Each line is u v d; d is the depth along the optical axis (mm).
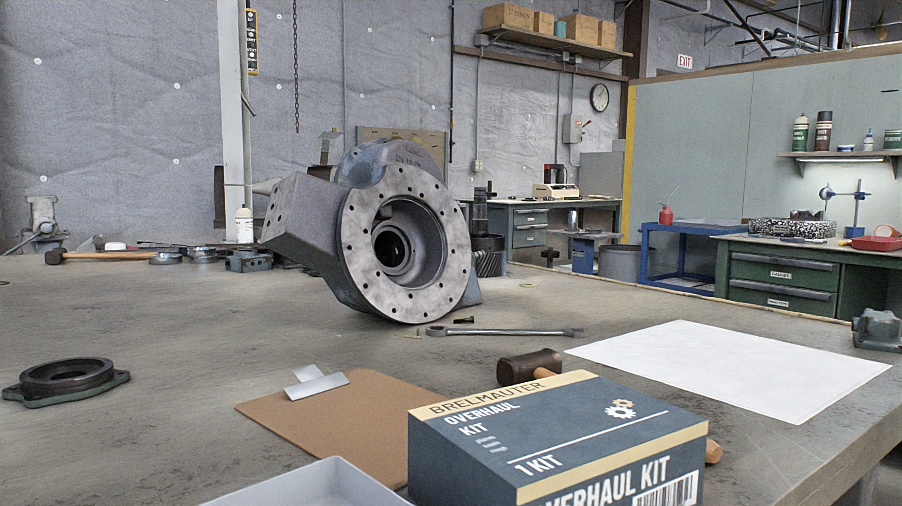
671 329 1235
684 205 3612
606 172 6325
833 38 9917
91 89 3665
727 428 761
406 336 1159
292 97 4489
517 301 1491
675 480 553
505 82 5829
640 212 3855
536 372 883
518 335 1181
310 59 4534
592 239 3249
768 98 3187
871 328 1114
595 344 1123
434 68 5279
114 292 1535
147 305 1396
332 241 1178
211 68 4092
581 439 523
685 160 3585
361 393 854
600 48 6151
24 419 760
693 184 3557
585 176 6546
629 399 617
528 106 6085
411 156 1348
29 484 605
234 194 2517
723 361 1030
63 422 753
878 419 795
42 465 644
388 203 1291
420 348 1086
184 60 3981
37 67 3498
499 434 531
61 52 3554
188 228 4117
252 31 2622
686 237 3580
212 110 4132
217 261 2058
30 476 621
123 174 3829
